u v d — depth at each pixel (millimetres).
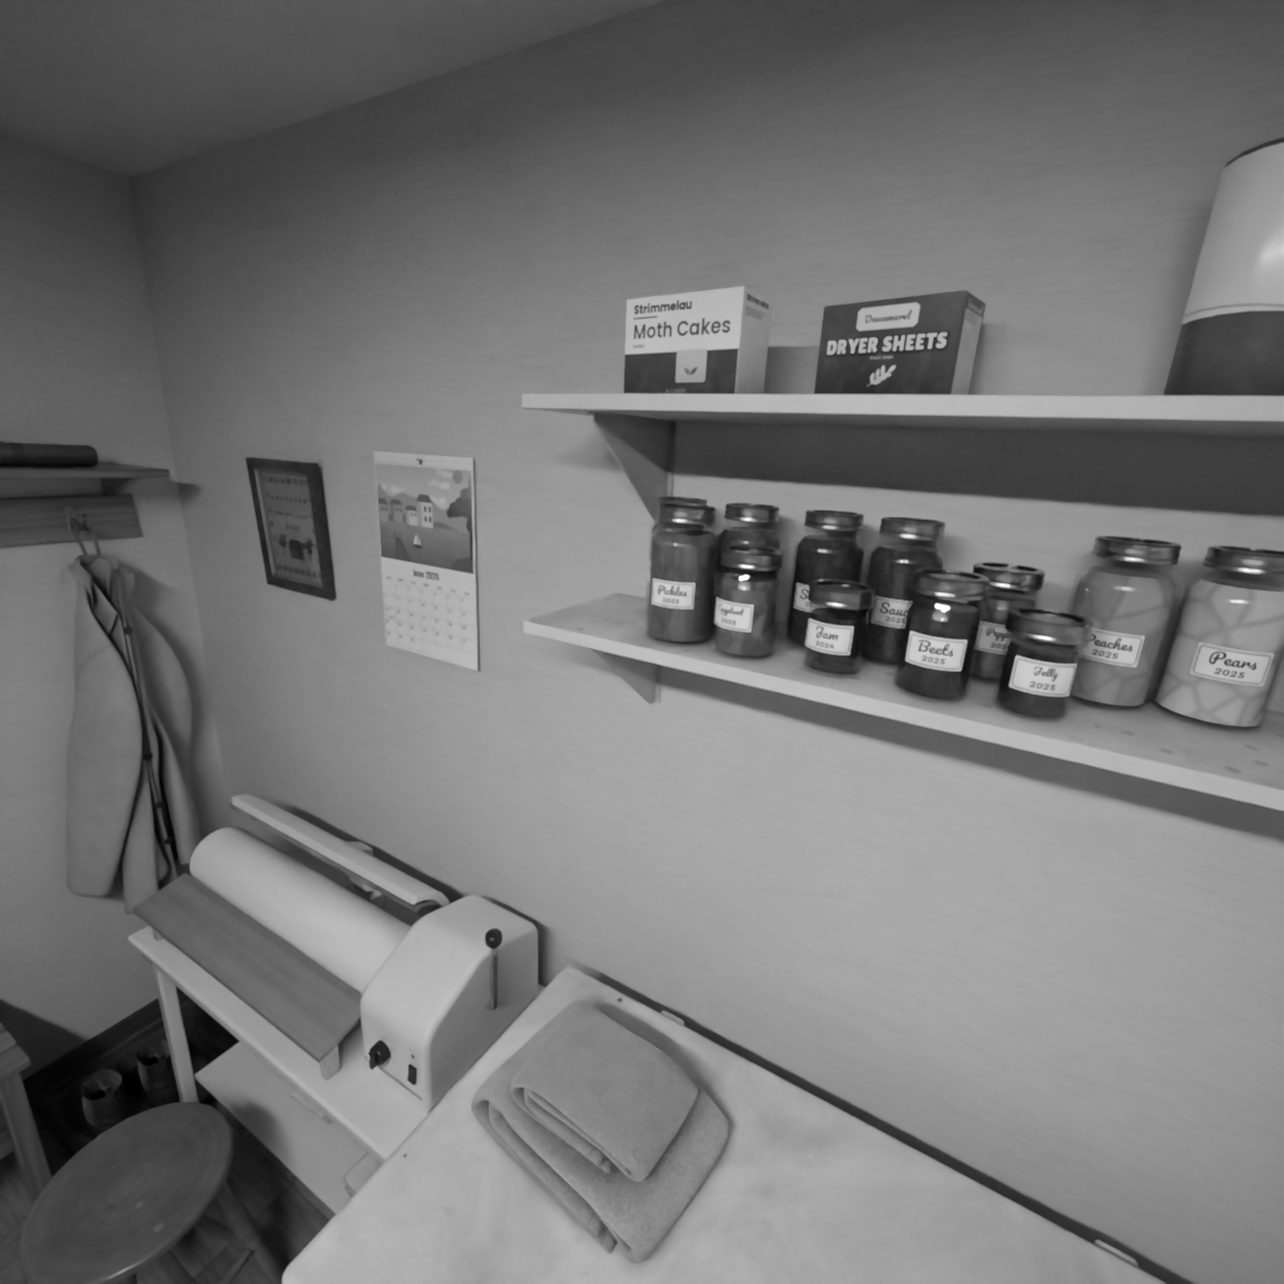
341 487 1449
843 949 1059
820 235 839
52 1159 1646
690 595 811
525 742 1331
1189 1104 847
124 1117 1664
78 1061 1853
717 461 981
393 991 1164
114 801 1677
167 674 1789
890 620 777
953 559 845
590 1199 808
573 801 1299
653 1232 796
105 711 1621
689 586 807
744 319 711
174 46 1034
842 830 1012
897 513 867
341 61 1052
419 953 1210
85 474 1443
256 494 1573
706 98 872
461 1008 1160
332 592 1538
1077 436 749
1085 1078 907
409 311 1229
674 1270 787
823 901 1058
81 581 1540
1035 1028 928
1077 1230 963
